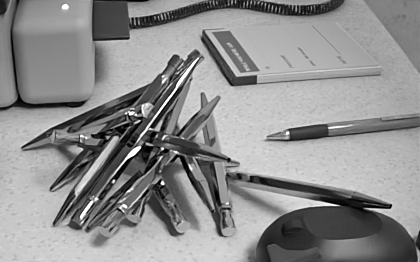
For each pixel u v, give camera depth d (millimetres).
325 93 613
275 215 483
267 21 733
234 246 459
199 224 476
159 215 483
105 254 453
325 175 518
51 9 557
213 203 454
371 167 527
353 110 591
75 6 561
